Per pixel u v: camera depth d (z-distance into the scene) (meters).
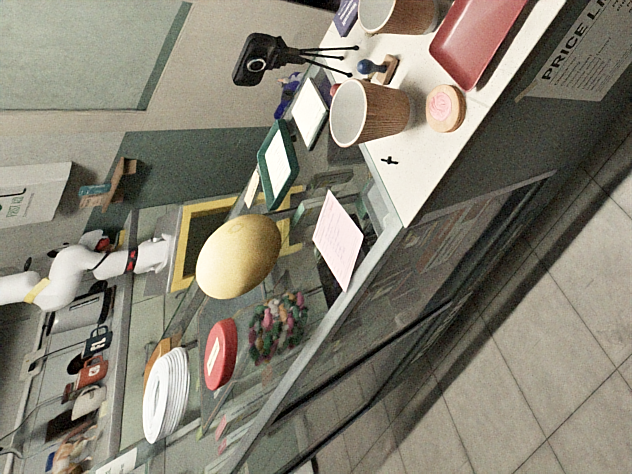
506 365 1.256
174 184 2.242
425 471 1.362
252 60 0.518
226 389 0.735
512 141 0.633
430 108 0.518
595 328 1.106
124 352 1.650
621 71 0.837
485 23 0.505
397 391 1.531
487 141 0.560
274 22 2.010
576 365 1.116
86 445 1.610
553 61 0.544
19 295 1.426
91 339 1.706
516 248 1.333
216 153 2.311
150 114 1.861
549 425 1.126
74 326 1.828
